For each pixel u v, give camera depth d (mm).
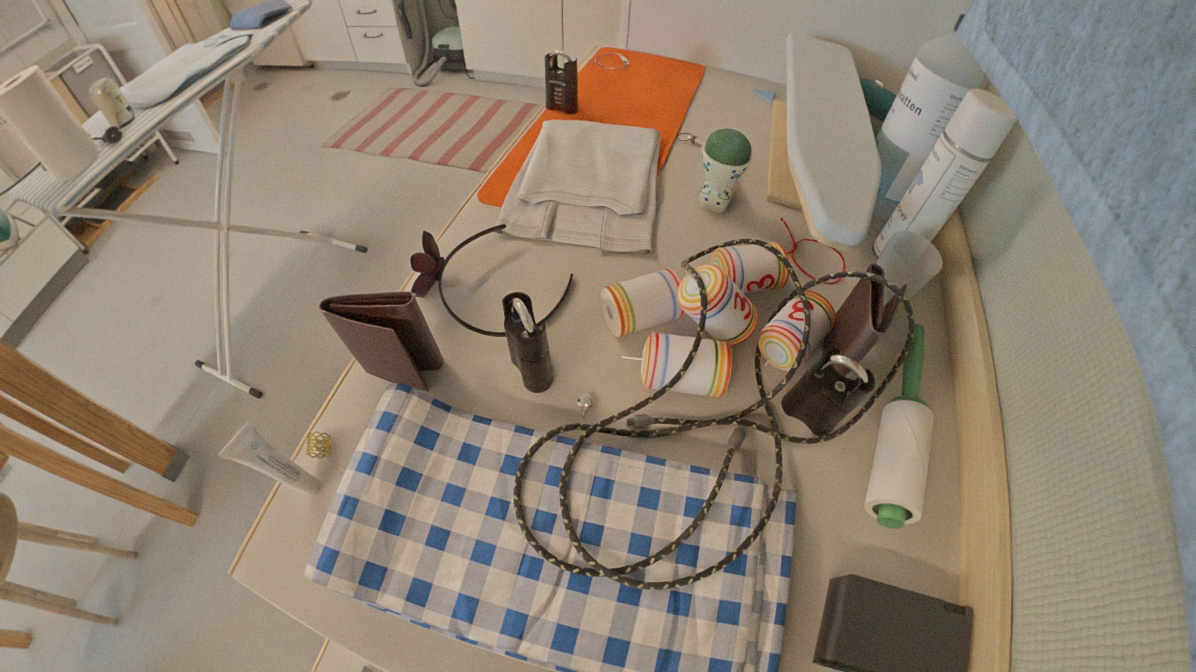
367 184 1972
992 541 302
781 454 368
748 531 319
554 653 279
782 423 407
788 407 403
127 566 1069
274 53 2583
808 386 367
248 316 1576
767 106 705
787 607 323
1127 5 76
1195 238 60
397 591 295
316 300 1614
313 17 2295
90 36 1617
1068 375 285
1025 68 125
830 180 414
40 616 942
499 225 497
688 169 599
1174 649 138
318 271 1691
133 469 1236
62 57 1524
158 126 805
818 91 517
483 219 542
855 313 382
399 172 2013
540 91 2403
